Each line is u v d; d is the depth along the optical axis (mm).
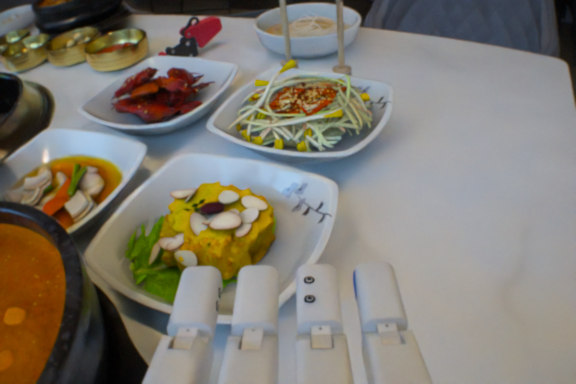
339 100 392
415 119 437
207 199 307
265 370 117
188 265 279
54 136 409
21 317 200
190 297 147
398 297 145
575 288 270
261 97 393
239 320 138
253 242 282
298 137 364
